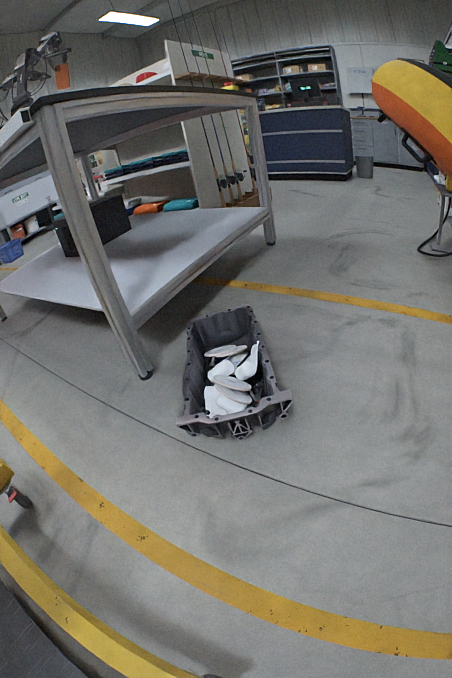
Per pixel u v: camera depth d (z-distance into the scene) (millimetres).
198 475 660
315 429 708
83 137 1115
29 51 540
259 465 658
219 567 478
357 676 238
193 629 372
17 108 656
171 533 549
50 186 3755
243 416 629
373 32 2620
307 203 2318
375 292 1130
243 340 995
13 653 188
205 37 3812
